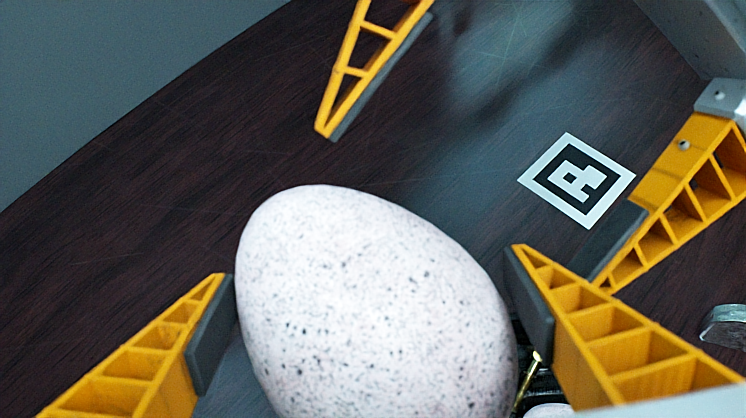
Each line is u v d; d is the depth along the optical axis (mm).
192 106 662
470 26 684
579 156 545
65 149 632
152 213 571
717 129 114
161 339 101
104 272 535
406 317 97
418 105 613
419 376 95
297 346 99
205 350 98
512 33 668
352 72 100
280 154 596
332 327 97
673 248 121
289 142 604
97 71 608
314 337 98
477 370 100
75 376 471
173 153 619
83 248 556
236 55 710
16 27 503
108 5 570
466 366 99
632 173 525
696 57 135
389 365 95
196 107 660
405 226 111
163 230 556
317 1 759
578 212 507
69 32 553
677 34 132
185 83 691
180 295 509
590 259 125
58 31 543
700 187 131
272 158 594
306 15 742
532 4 699
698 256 465
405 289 100
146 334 97
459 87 622
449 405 97
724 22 102
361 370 95
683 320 433
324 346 97
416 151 574
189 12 657
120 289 521
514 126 578
